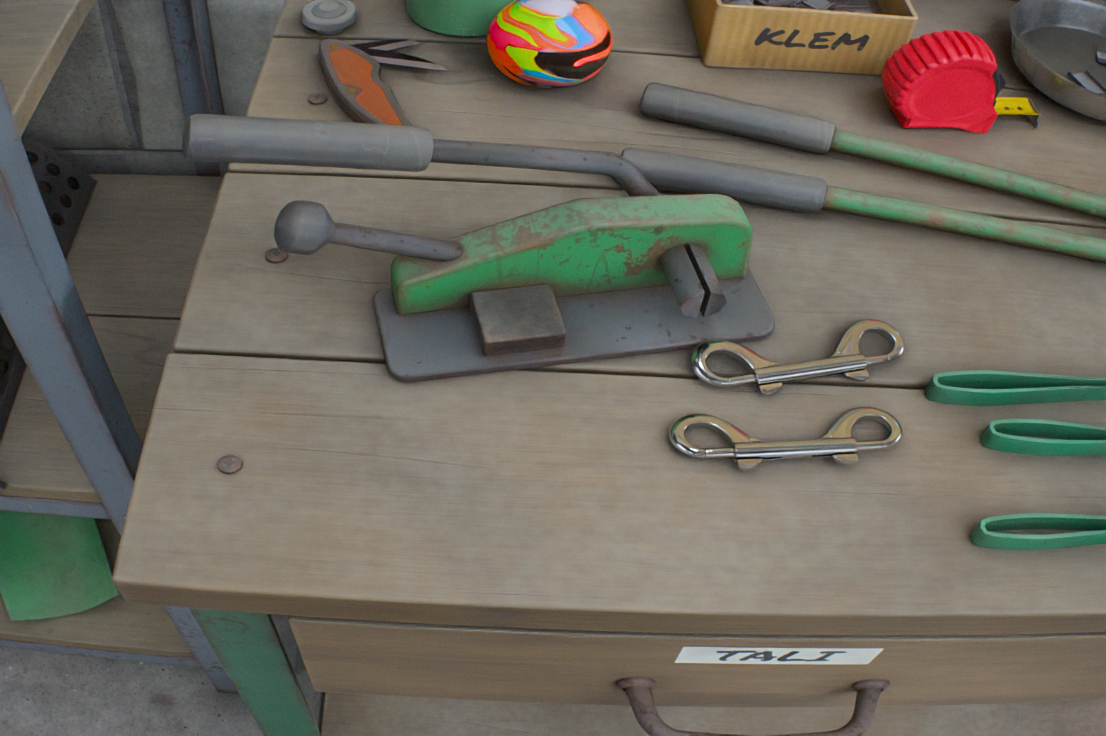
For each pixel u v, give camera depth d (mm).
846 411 618
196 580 533
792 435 606
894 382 633
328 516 560
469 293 624
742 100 772
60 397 753
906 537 572
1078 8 839
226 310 633
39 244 633
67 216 1043
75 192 1060
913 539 571
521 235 603
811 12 749
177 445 578
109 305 1001
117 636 1224
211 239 665
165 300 1009
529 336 606
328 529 555
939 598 551
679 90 736
